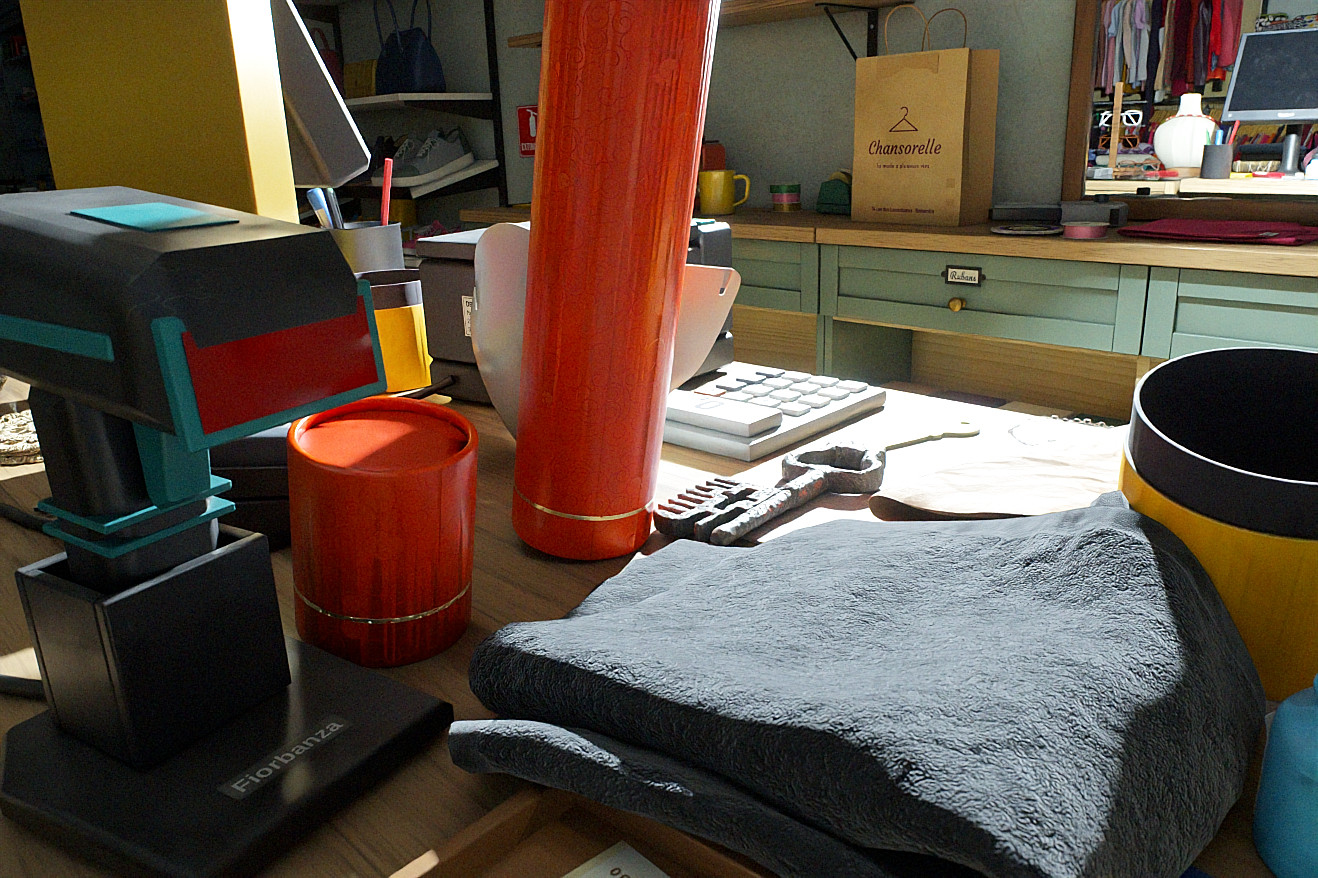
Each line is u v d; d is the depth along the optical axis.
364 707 0.292
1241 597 0.284
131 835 0.240
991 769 0.200
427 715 0.290
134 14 0.487
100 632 0.254
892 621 0.293
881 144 1.801
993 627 0.273
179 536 0.270
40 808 0.253
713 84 2.381
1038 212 1.697
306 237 0.229
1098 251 1.450
